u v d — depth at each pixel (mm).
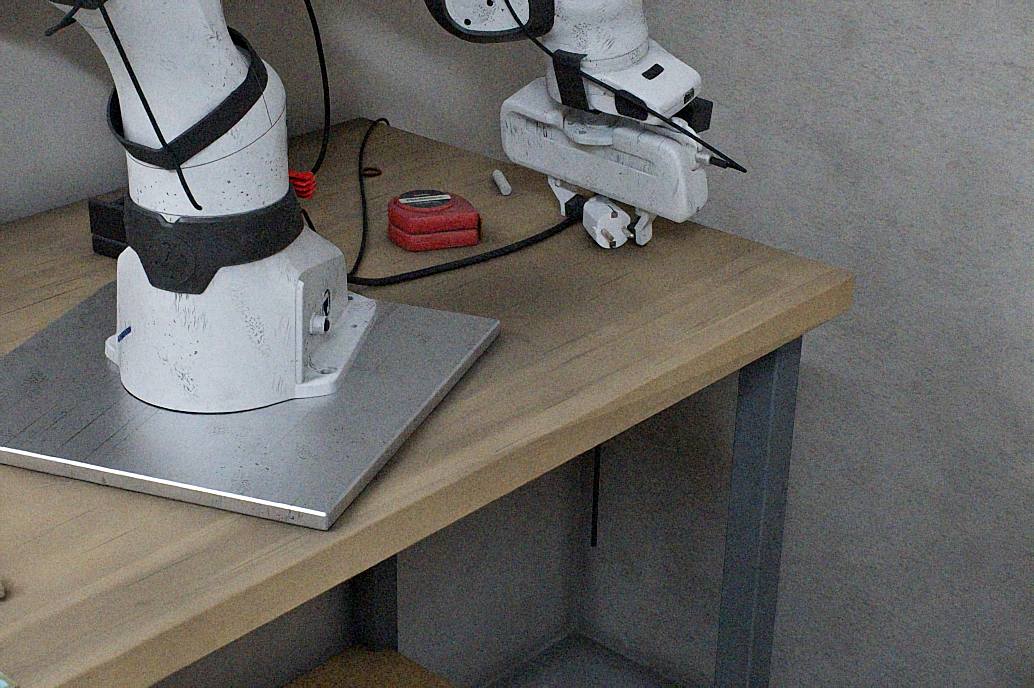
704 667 2369
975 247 1889
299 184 1275
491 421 1253
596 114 1461
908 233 1941
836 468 2111
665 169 1462
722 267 1521
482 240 1549
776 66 1991
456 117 2004
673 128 1449
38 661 981
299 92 1811
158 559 1079
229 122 1155
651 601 2399
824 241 2020
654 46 1461
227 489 1131
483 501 1208
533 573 2402
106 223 1499
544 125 1534
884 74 1899
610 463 2370
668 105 1419
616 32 1415
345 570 1119
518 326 1401
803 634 2229
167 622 1018
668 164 1457
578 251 1548
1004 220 1856
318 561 1097
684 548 2325
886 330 2000
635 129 1474
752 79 2019
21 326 1383
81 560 1077
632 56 1433
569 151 1527
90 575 1062
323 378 1257
